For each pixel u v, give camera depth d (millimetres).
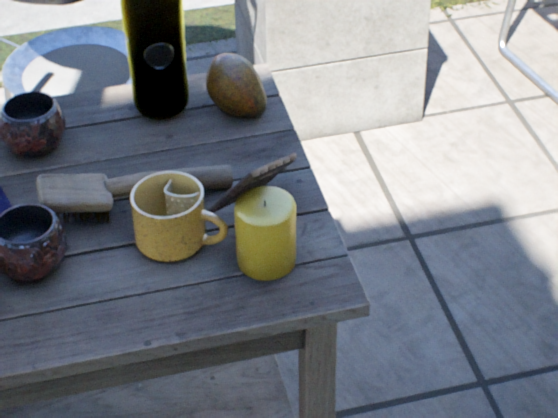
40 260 1211
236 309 1200
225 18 2996
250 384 1715
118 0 3087
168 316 1194
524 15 2976
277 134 1459
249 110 1467
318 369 1290
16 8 3062
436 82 2723
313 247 1280
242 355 1259
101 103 1525
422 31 2443
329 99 2488
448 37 2892
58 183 1303
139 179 1321
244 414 1668
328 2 2339
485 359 1993
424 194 2375
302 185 1372
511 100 2657
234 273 1248
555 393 1926
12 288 1235
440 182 2407
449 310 2097
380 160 2475
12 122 1391
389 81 2500
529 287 2139
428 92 2688
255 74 1469
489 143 2517
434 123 2584
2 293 1229
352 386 1950
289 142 1444
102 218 1329
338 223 2302
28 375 1139
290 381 1962
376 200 2360
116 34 2276
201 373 1735
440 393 1935
